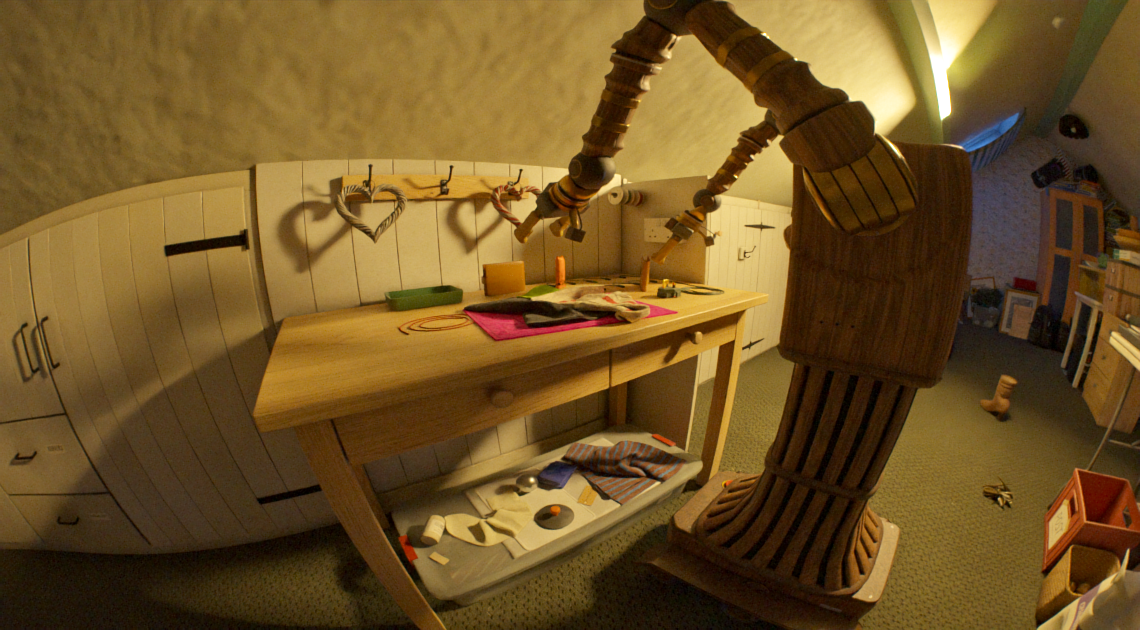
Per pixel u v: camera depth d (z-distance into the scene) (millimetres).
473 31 515
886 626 408
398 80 568
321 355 470
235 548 632
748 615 548
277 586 557
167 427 531
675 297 868
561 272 1006
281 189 649
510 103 743
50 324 272
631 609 639
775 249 2108
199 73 320
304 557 691
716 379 996
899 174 247
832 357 433
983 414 1195
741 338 951
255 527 678
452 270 954
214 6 217
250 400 673
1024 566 306
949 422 1215
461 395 484
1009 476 726
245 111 460
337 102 556
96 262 374
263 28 320
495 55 590
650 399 1341
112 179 355
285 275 698
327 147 659
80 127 181
